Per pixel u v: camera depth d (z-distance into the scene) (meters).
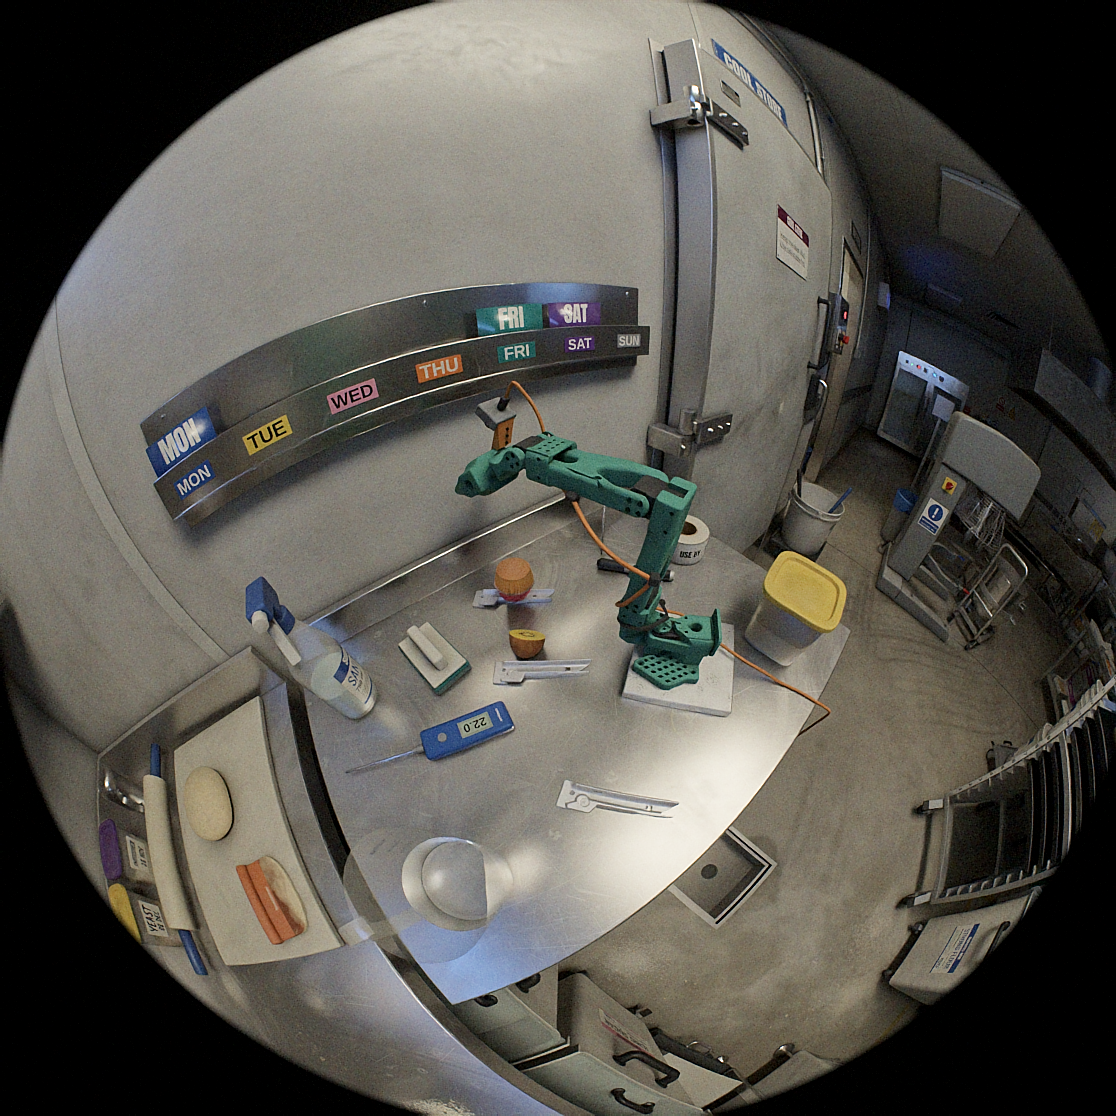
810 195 0.377
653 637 0.381
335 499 0.371
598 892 0.221
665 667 0.399
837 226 0.677
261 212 0.092
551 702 0.400
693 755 0.334
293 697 0.415
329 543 0.394
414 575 0.500
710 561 0.581
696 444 0.685
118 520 0.130
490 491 0.386
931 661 1.118
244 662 0.344
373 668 0.432
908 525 1.399
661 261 0.445
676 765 0.327
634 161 0.267
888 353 3.289
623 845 0.261
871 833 0.620
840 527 2.089
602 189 0.295
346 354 0.278
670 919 0.599
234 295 0.141
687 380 0.601
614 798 0.301
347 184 0.134
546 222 0.304
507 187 0.239
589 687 0.414
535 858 0.253
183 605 0.248
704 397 0.609
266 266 0.147
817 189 0.368
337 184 0.126
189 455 0.181
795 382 0.900
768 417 0.881
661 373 0.618
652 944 0.530
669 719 0.373
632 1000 0.346
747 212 0.352
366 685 0.374
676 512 0.252
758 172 0.280
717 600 0.512
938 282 1.161
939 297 1.417
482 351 0.361
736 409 0.722
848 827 0.685
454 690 0.412
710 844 0.249
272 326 0.199
